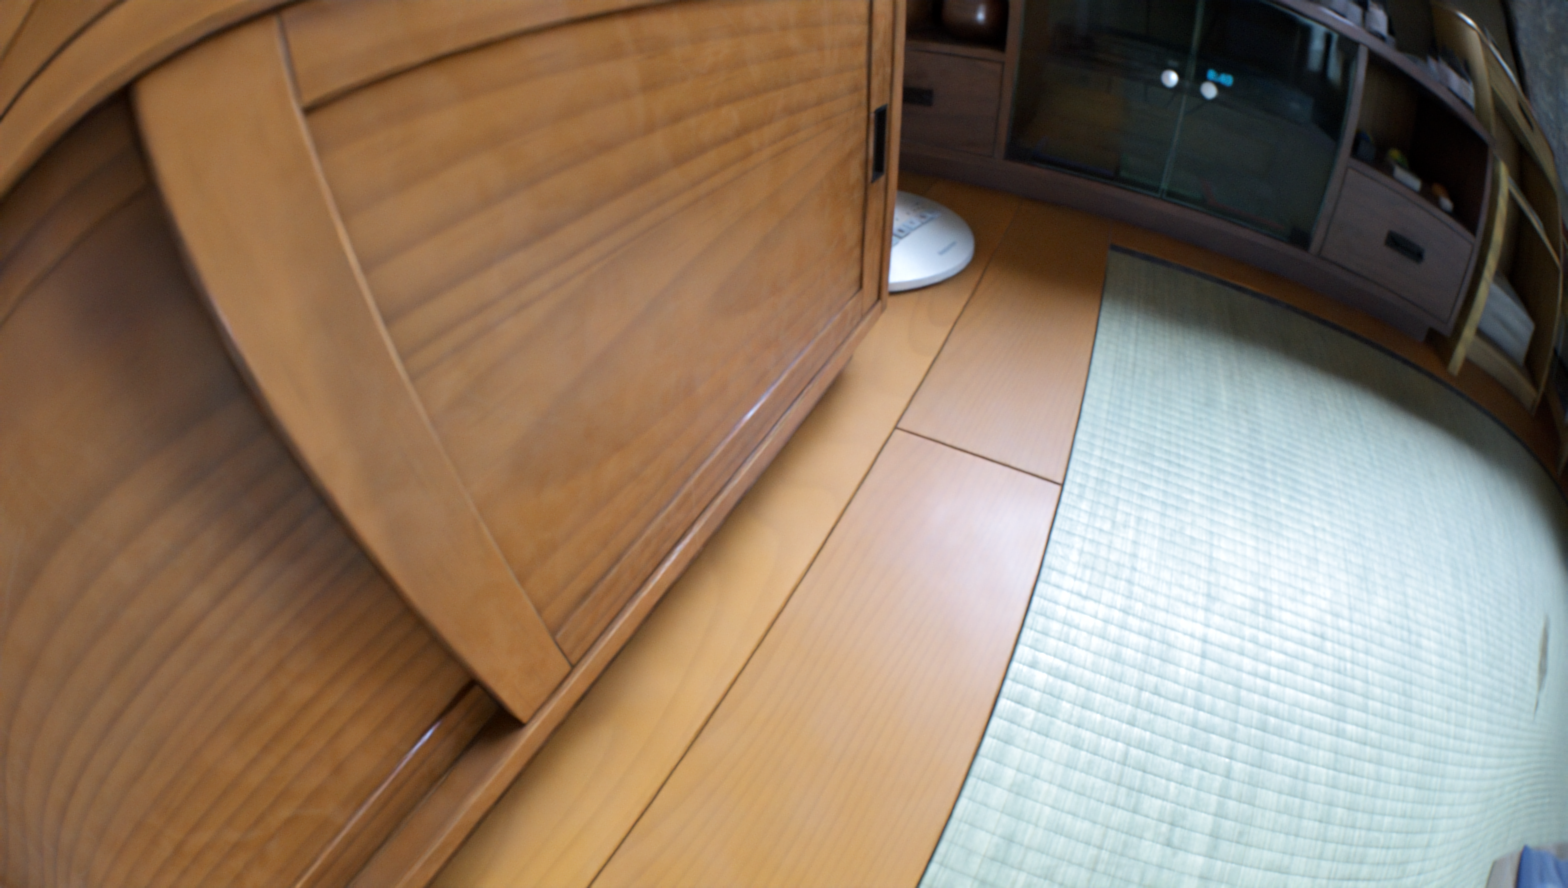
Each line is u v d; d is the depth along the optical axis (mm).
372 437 162
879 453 513
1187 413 527
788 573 427
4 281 55
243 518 145
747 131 286
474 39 143
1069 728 324
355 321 146
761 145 301
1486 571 309
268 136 105
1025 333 634
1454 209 490
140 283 100
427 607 200
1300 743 278
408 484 179
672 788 317
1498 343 534
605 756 331
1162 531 427
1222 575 389
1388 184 521
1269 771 271
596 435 265
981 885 262
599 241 226
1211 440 497
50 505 83
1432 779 197
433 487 189
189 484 127
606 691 364
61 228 71
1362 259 614
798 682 365
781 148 320
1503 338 516
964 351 612
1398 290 591
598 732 343
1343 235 618
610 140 211
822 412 552
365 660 201
